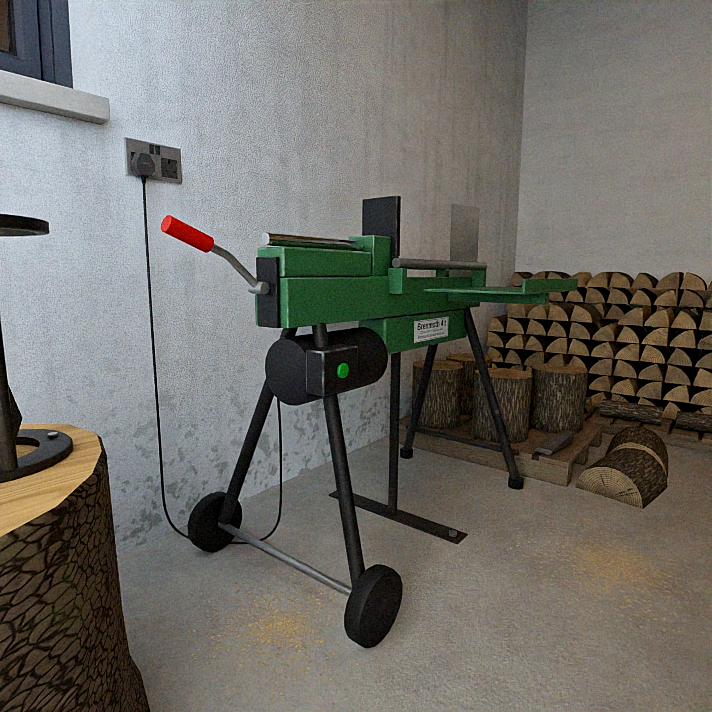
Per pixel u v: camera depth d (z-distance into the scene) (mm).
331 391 954
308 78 1537
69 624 524
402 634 948
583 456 1799
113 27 1057
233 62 1313
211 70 1263
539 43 2846
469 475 1714
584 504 1493
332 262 1041
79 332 1079
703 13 2344
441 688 820
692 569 1152
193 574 1134
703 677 832
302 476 1699
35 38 1082
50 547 497
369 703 790
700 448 1942
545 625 971
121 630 692
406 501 1515
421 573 1146
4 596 447
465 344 2661
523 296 1306
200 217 1289
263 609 1017
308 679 838
